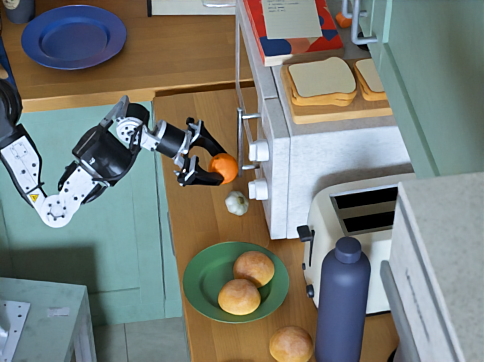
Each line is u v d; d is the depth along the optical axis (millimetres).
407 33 1554
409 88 1572
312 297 2070
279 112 2070
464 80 1330
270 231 2184
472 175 1092
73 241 2896
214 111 2485
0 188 2736
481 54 1261
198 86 2557
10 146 2062
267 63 2156
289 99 2066
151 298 3077
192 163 2126
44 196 2076
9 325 2611
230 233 2227
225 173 2173
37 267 2940
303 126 2040
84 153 2078
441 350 999
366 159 2085
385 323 2071
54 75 2570
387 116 2061
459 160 1380
